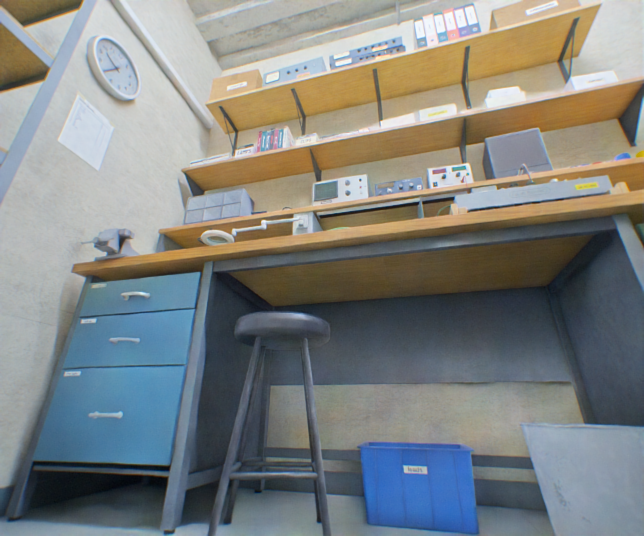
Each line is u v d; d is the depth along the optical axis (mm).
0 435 1195
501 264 1338
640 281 917
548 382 1455
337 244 1195
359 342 1668
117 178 1790
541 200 1200
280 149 2083
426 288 1592
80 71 1646
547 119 1840
